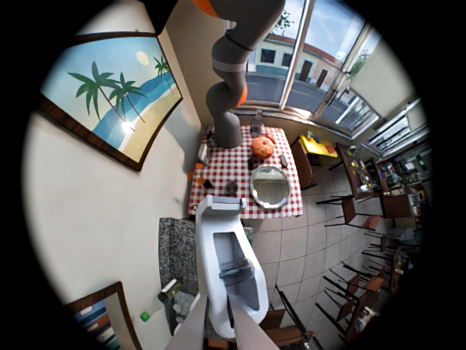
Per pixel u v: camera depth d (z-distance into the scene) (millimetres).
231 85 272
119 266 91
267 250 961
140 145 230
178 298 214
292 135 845
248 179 582
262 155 558
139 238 210
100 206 97
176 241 361
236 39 81
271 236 1030
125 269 104
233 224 120
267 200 520
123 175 183
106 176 123
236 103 387
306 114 581
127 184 199
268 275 799
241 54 125
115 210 143
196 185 600
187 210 633
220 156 665
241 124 825
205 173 626
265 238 1031
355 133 439
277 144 665
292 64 250
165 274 254
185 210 604
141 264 172
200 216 111
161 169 379
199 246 85
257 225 1113
